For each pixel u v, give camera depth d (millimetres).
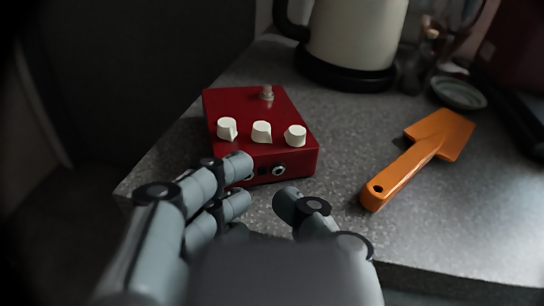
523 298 204
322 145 296
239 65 423
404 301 243
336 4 351
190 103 1037
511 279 196
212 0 770
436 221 234
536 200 273
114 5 825
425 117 345
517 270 203
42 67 1012
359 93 403
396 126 346
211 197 100
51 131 1159
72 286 911
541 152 318
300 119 262
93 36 915
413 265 199
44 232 1046
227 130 218
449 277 198
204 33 842
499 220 244
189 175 91
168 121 1121
